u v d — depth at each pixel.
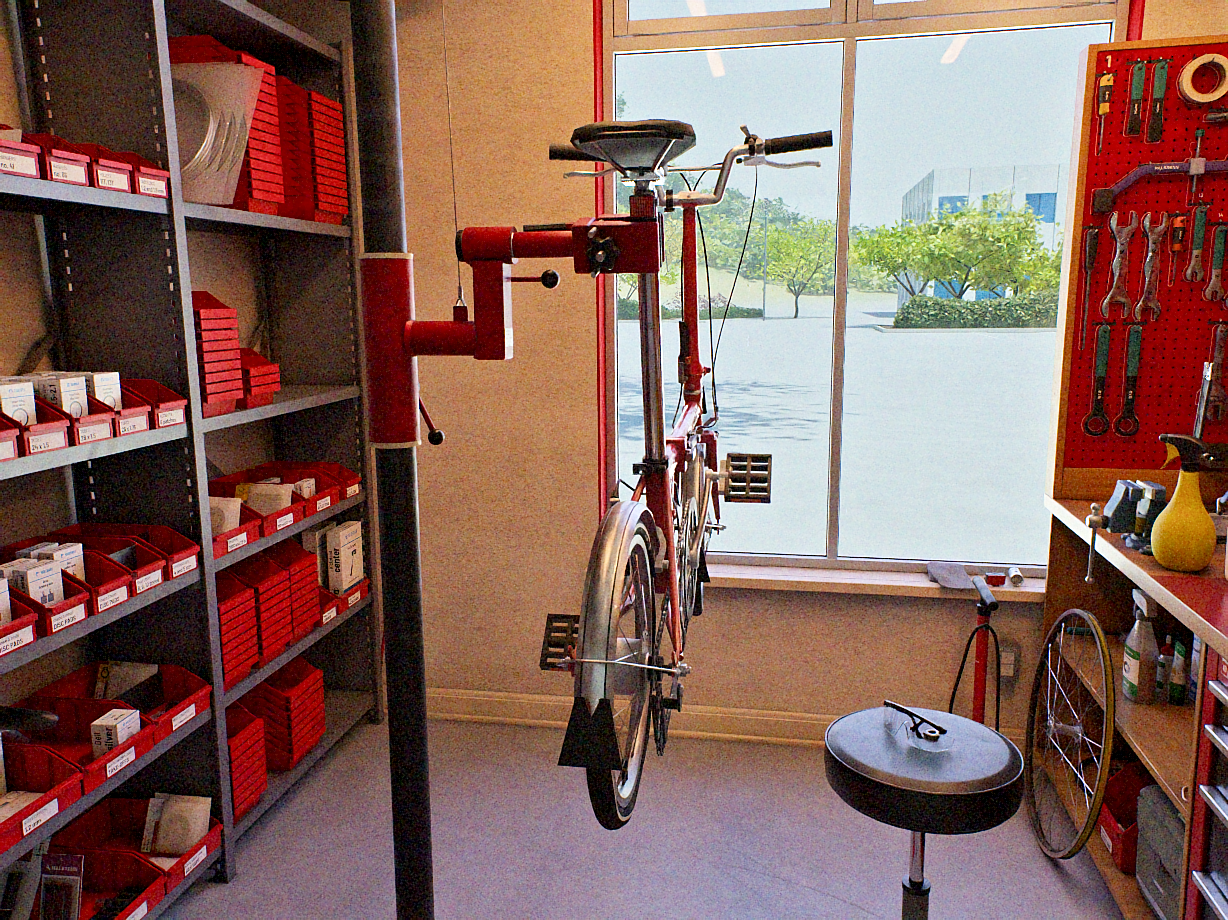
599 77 2.996
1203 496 2.695
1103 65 2.565
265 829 2.721
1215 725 1.769
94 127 2.216
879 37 2.905
